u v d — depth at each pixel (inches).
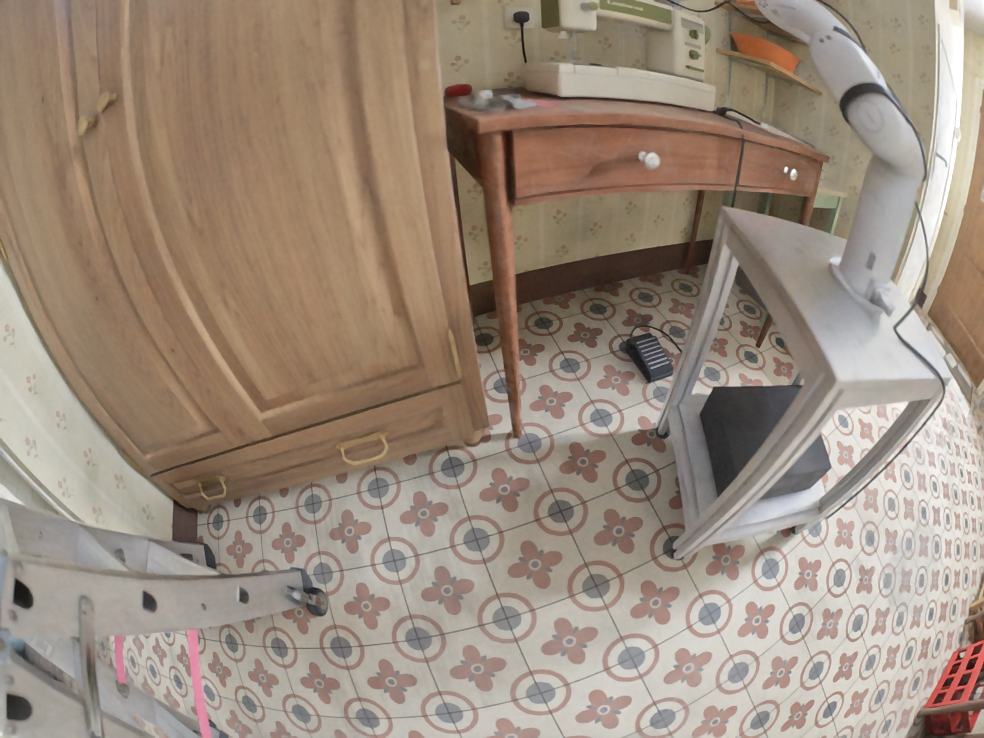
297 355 21.15
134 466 19.54
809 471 22.45
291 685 18.33
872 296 12.88
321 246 17.21
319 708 17.26
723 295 23.67
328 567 28.31
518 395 33.24
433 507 33.20
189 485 24.16
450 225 20.22
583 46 28.09
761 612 23.00
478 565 29.40
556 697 20.61
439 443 32.68
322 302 19.52
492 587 27.99
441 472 35.72
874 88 5.06
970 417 28.39
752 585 25.20
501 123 16.05
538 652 23.76
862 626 16.77
